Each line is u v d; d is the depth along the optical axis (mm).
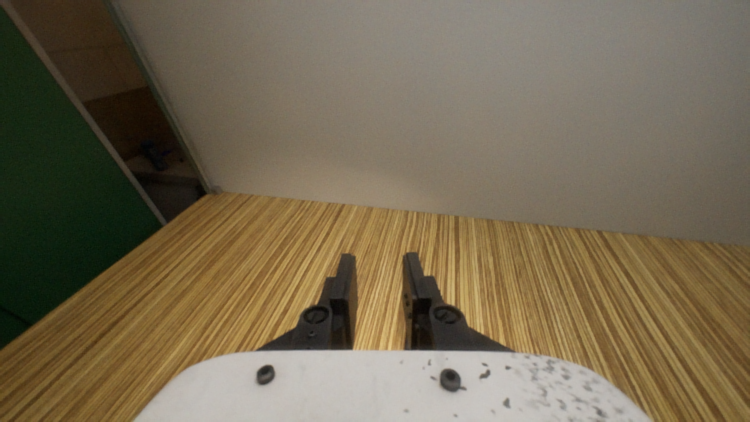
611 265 622
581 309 540
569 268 624
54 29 1094
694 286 563
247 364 57
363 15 556
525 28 501
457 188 751
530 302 561
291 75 676
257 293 630
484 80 571
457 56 557
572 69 520
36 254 792
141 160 1377
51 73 772
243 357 59
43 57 753
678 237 670
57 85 786
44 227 801
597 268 618
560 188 673
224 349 526
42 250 803
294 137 790
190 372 56
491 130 630
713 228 634
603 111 549
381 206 867
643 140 562
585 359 466
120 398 469
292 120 756
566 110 565
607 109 545
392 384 51
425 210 829
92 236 916
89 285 689
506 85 565
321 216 857
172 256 755
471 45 539
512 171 678
